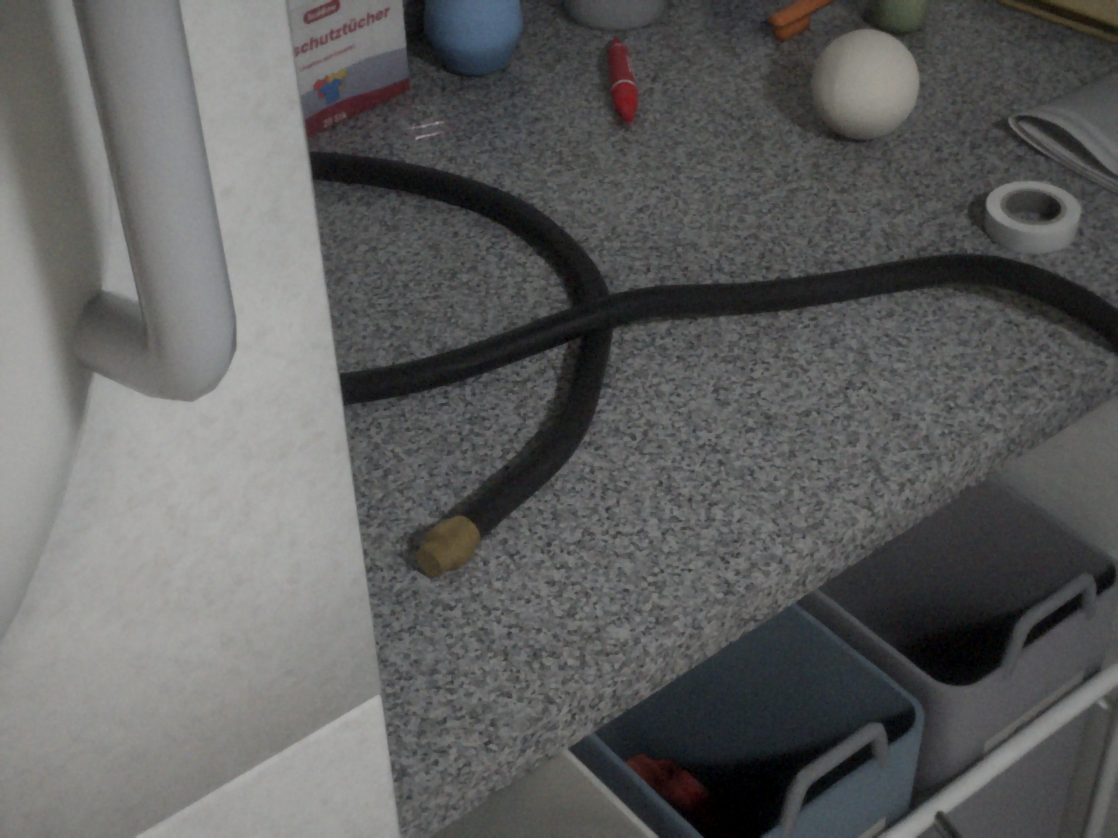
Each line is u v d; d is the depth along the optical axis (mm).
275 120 476
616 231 1088
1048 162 1132
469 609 857
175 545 531
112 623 531
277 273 503
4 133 373
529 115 1190
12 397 408
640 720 1604
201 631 557
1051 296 989
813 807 1191
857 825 1251
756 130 1169
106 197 409
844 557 907
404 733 801
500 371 990
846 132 1137
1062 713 1344
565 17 1289
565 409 940
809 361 990
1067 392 971
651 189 1121
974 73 1216
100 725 549
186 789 590
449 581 871
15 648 512
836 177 1125
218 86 459
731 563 875
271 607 571
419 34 1276
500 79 1226
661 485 918
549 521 900
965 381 974
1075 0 1253
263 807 624
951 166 1131
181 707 568
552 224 1065
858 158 1141
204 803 603
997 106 1183
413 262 1069
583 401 944
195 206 356
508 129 1178
